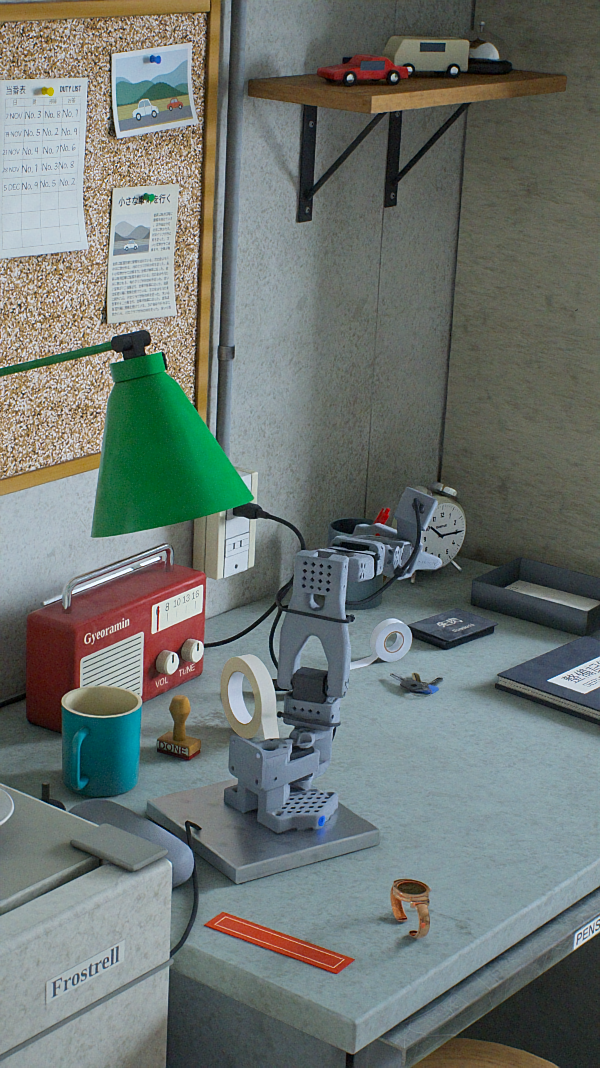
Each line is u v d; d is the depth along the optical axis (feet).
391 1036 5.823
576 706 7.732
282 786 6.631
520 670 7.996
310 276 8.570
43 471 7.487
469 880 6.473
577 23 8.721
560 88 8.634
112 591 7.544
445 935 6.139
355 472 9.164
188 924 6.096
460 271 9.365
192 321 7.974
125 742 6.863
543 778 7.210
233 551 8.337
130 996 5.656
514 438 9.385
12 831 5.780
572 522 9.292
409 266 9.120
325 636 6.679
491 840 6.741
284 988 5.814
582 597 8.919
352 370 8.964
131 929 5.588
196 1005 6.088
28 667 7.355
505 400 9.369
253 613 8.604
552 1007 7.999
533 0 8.827
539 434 9.296
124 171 7.478
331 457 8.992
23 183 7.094
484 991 6.077
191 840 6.480
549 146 8.936
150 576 7.716
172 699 7.198
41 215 7.193
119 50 7.312
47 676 7.311
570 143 8.869
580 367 9.086
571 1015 7.950
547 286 9.099
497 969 6.199
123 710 7.040
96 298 7.518
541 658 8.125
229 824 6.631
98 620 7.301
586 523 9.247
